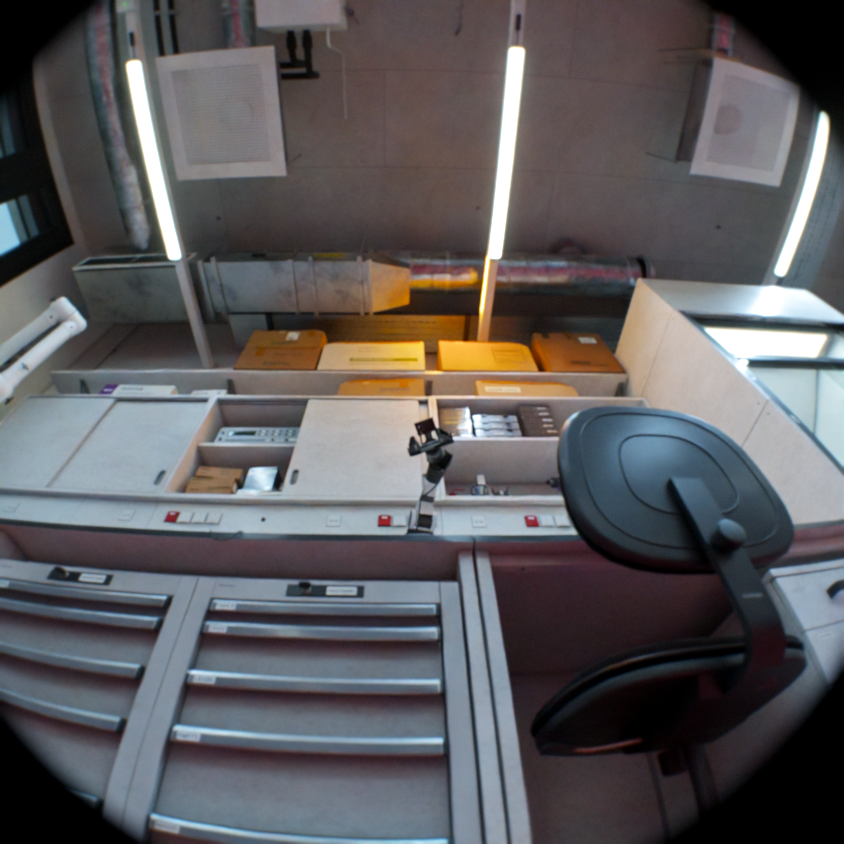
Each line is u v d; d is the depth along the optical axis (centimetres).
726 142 234.3
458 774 64.7
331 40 263.0
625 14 248.7
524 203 326.1
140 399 239.8
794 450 138.5
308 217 332.3
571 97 282.2
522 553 101.0
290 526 174.0
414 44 265.0
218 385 264.1
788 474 140.9
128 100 252.0
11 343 211.8
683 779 111.5
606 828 103.3
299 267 280.0
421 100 285.4
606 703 62.7
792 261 286.8
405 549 99.8
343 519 177.2
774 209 320.4
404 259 305.0
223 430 227.0
